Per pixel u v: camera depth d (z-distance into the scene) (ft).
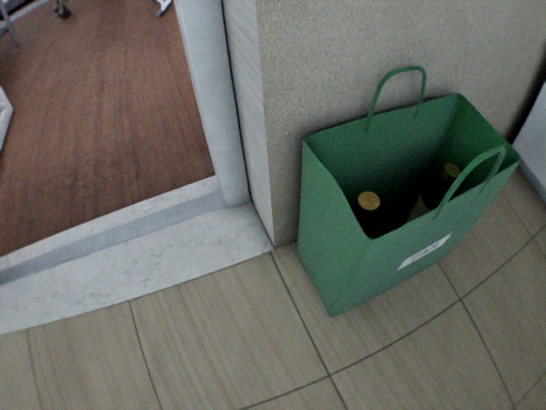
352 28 1.103
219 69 1.552
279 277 2.173
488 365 1.618
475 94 1.788
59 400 1.552
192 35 1.342
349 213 1.175
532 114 2.094
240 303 2.071
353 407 1.605
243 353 1.865
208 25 1.333
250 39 1.101
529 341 1.639
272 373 1.779
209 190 2.614
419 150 1.889
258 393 1.701
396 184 2.113
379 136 1.600
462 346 1.747
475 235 2.251
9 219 2.527
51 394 1.570
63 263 2.235
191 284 2.159
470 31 1.305
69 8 6.930
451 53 1.397
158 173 2.765
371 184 1.964
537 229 2.210
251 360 1.835
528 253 2.087
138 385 1.710
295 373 1.773
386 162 1.831
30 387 1.566
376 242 1.107
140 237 2.375
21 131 3.390
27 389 1.548
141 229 2.410
